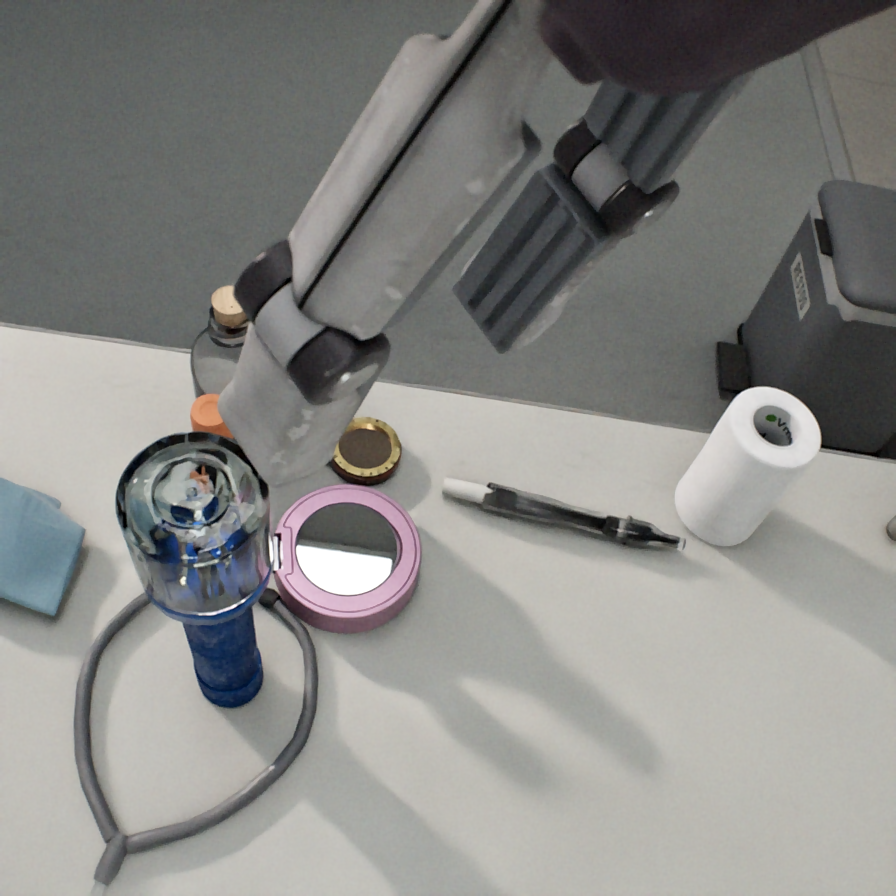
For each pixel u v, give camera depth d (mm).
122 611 394
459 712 394
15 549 392
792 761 398
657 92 63
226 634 320
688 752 395
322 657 400
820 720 410
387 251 92
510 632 417
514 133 81
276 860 352
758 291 1651
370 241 92
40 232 1527
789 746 402
